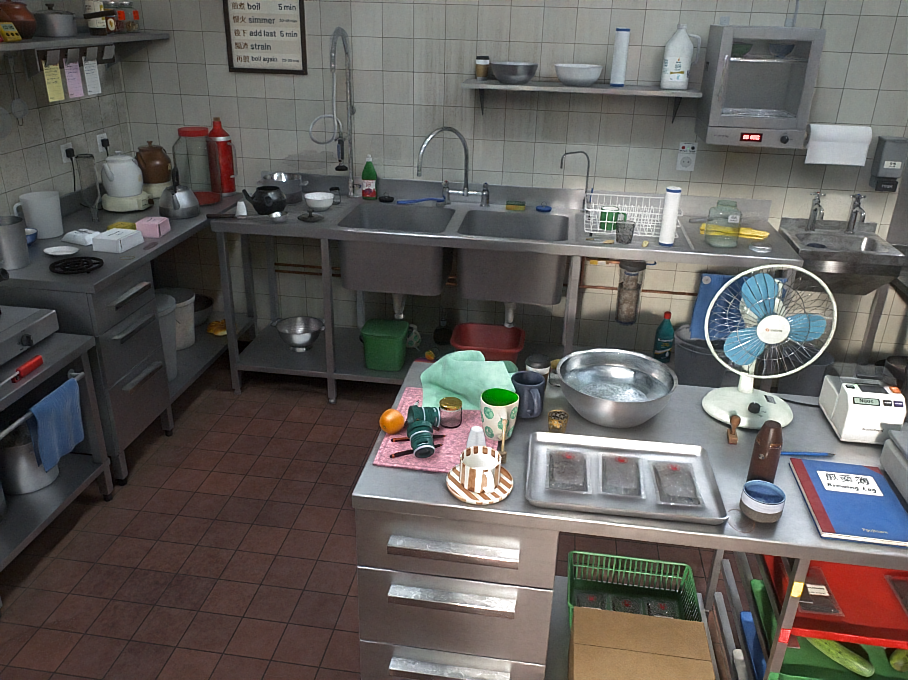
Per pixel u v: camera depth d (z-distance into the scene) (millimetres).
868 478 1654
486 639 1713
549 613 1656
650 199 3706
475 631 1709
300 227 3364
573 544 2803
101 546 2729
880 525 1503
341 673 2240
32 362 2446
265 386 3886
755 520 1518
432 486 1616
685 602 2219
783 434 1851
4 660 2254
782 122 3167
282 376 3994
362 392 3852
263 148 3912
